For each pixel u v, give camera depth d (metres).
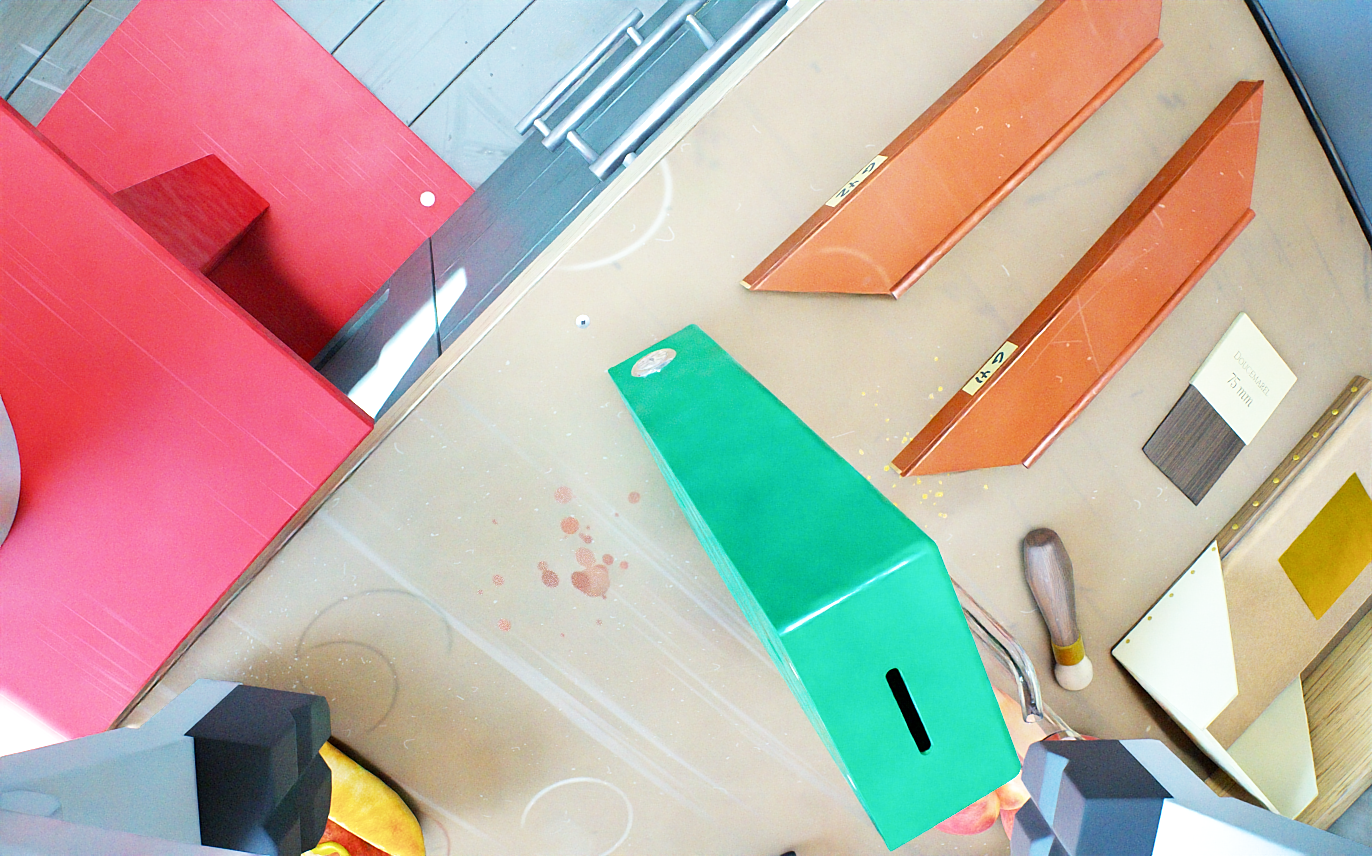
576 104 1.116
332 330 1.335
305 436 0.459
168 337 0.431
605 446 0.511
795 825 0.618
